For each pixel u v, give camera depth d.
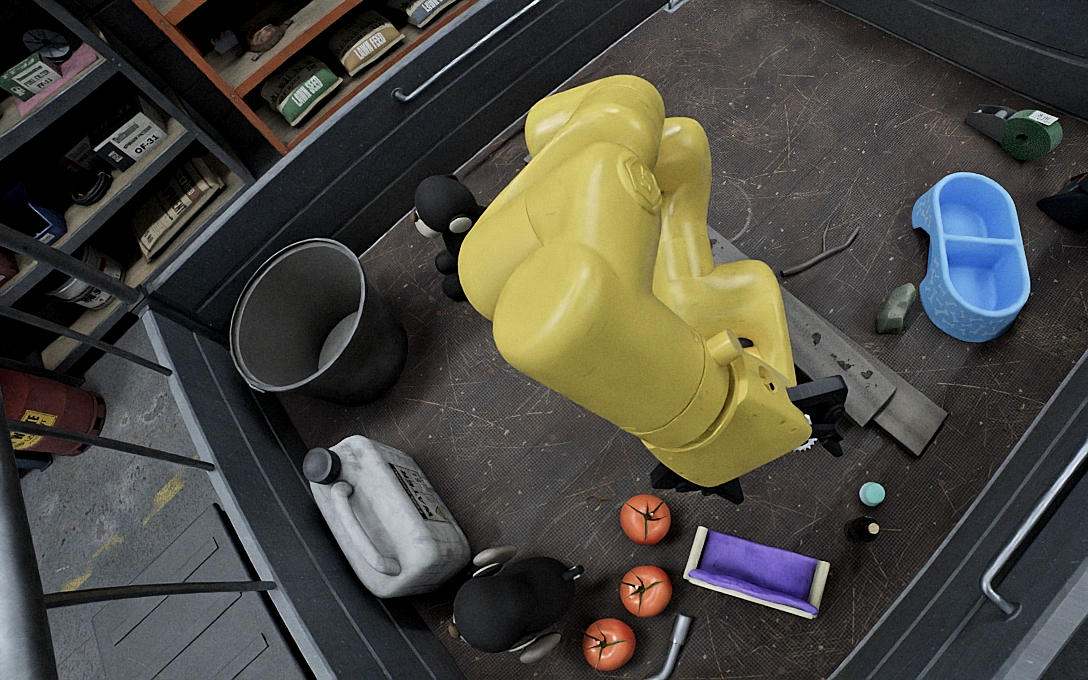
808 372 0.879
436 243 1.205
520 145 1.266
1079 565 0.473
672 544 0.861
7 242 0.697
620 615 0.833
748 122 1.157
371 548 0.720
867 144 1.072
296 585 0.675
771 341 0.633
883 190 1.023
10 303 1.693
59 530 1.785
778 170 1.093
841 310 0.950
